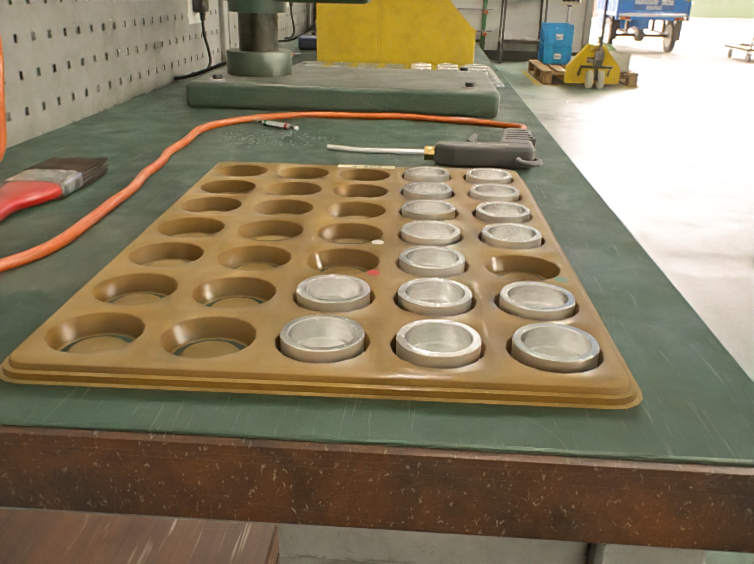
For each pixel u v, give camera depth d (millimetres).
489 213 537
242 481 306
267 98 1029
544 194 653
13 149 771
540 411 319
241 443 300
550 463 293
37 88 832
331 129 916
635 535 304
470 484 300
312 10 2737
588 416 317
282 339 342
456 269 438
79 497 315
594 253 511
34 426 306
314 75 1132
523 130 816
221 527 248
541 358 331
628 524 302
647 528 302
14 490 316
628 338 388
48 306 409
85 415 309
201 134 868
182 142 792
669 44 11880
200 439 301
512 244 482
